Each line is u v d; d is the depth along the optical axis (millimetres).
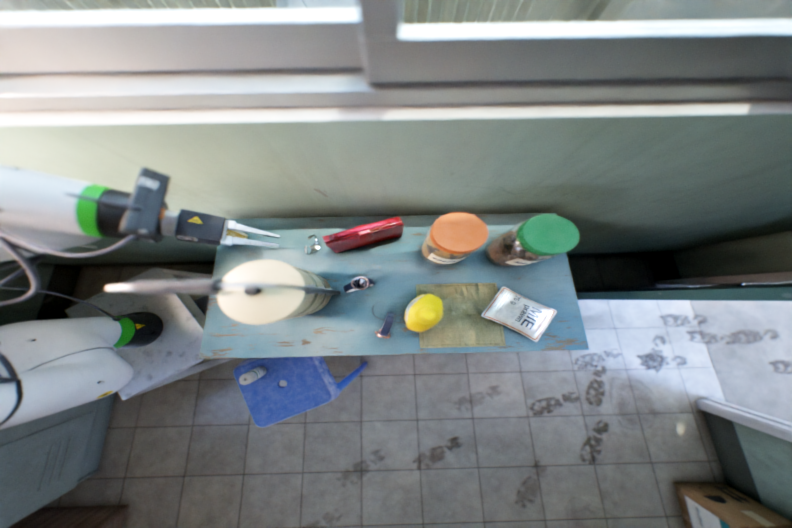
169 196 447
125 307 677
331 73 255
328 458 1022
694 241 952
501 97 263
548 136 301
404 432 1048
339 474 1007
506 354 1133
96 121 265
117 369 471
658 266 1225
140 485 995
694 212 603
